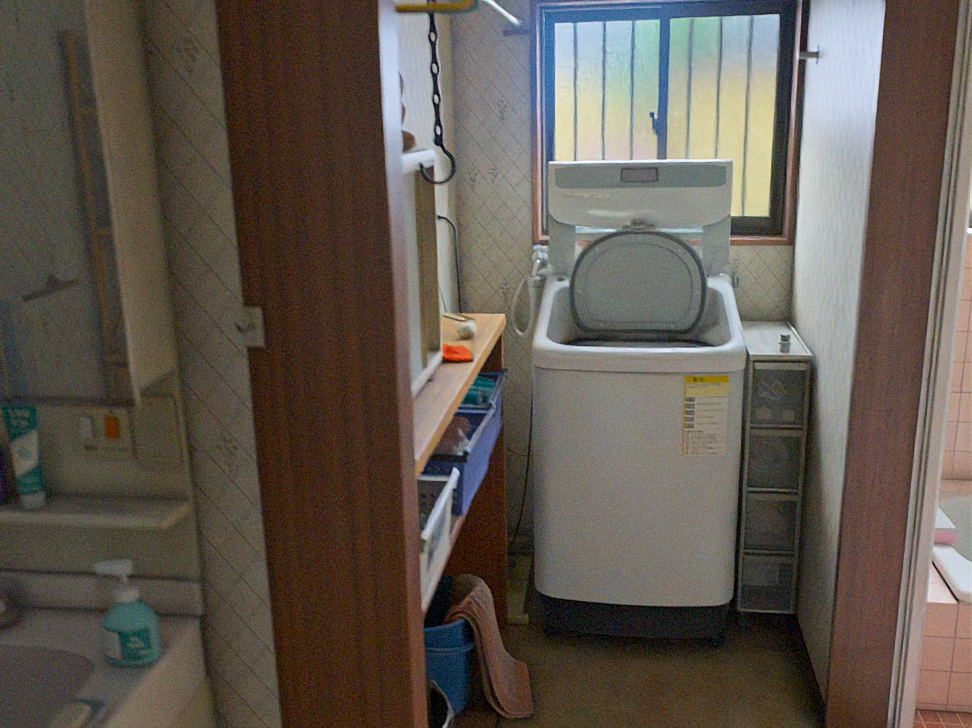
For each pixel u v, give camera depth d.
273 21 1.310
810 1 2.822
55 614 1.572
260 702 1.612
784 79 3.000
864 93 2.142
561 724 2.498
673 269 2.907
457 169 3.127
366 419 1.446
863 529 2.267
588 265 2.939
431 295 2.098
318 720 1.604
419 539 1.606
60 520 1.441
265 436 1.479
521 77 3.020
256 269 1.409
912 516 2.237
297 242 1.388
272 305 1.420
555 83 3.140
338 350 1.423
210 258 1.415
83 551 1.564
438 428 1.795
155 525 1.419
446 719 2.121
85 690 1.363
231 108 1.351
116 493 1.526
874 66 2.057
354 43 1.302
